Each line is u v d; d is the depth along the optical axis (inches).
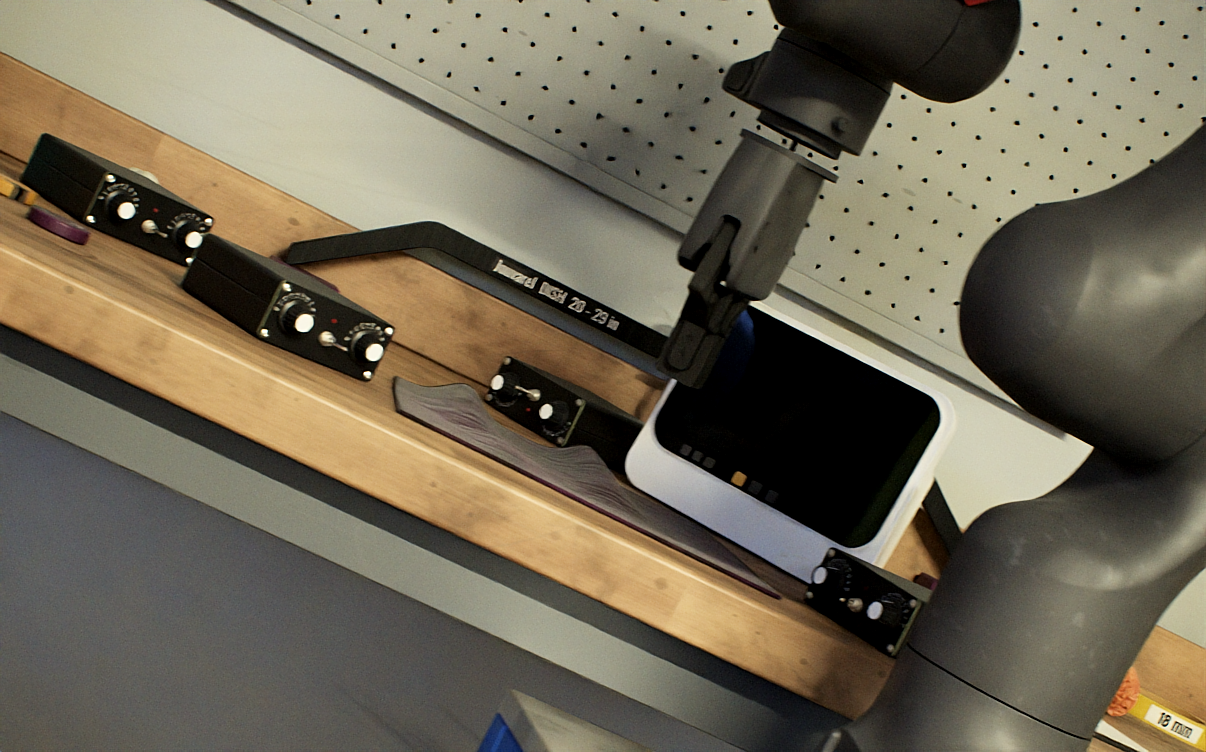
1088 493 50.31
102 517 76.78
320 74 75.47
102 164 64.82
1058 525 48.63
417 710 79.96
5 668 77.10
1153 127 80.35
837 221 78.90
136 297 53.45
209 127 75.14
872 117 63.75
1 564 76.46
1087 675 48.26
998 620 48.18
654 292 78.82
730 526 66.73
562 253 78.00
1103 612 47.98
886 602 58.16
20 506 76.23
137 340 51.68
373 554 54.95
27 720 77.55
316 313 58.21
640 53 76.63
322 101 75.64
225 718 78.77
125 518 76.93
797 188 63.67
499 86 75.98
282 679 78.89
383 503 54.77
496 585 55.64
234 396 52.30
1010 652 48.04
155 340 51.75
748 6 77.01
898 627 58.10
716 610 55.31
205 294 59.16
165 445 53.59
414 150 76.47
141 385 51.89
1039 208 47.51
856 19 58.57
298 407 52.61
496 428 63.10
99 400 53.13
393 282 76.28
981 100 79.05
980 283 47.26
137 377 51.83
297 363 56.62
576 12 76.01
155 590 77.54
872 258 79.36
